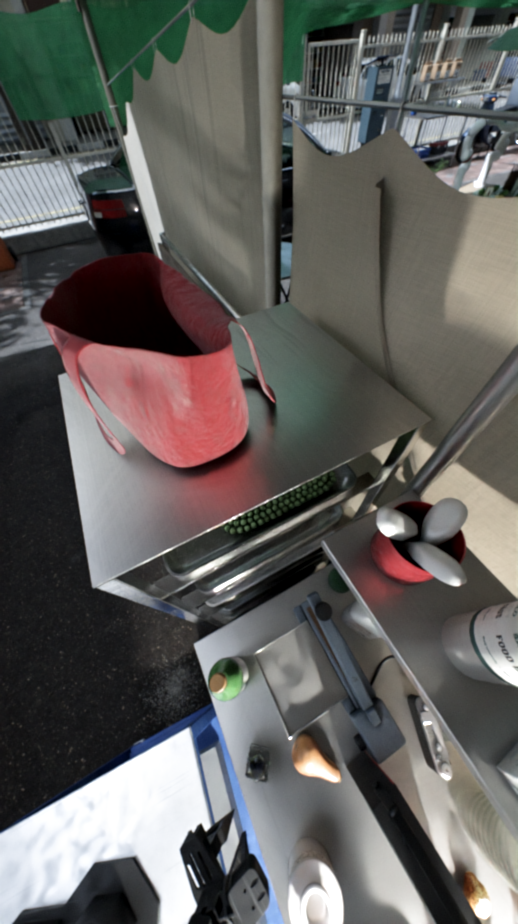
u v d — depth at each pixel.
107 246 3.566
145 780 0.655
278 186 0.663
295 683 0.735
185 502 0.404
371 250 0.546
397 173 0.418
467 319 0.418
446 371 0.474
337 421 0.476
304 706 0.708
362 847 0.604
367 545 0.460
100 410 0.520
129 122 1.695
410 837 0.432
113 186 3.243
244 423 0.412
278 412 0.495
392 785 0.506
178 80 0.948
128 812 0.628
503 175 6.250
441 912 0.425
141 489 0.420
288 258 2.578
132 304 0.471
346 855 0.599
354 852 0.601
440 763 0.621
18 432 2.526
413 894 0.567
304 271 0.744
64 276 4.371
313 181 0.595
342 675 0.731
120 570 0.354
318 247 0.668
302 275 0.759
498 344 0.404
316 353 0.585
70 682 1.480
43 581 1.779
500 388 0.316
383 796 0.487
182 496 0.410
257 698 0.751
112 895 0.557
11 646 1.587
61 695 1.451
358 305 0.643
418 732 0.687
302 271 0.753
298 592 0.892
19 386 2.896
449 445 0.406
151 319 0.510
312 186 0.603
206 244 1.310
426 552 0.354
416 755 0.677
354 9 2.077
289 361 0.574
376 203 0.432
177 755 0.676
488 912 0.533
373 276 0.567
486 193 3.250
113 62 1.778
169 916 0.549
